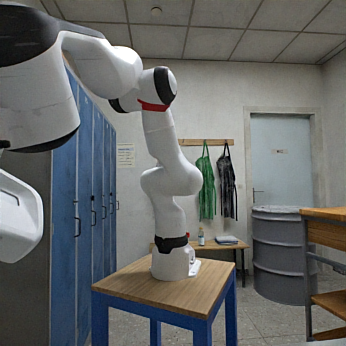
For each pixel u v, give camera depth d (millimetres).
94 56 412
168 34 2324
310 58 2811
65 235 1129
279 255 2083
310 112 2907
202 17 2092
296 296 2019
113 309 2004
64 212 1121
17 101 273
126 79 491
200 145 2756
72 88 1245
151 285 699
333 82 2781
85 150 1472
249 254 2716
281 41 2465
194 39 2412
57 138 318
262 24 2194
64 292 1105
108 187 2181
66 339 1119
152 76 611
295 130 2994
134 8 1970
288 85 2907
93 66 433
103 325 695
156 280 736
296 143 2984
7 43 237
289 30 2286
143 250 2622
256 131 2945
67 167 1166
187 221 2687
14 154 974
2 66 248
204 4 1939
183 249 763
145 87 616
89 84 474
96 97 2681
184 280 732
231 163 2676
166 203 797
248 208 2749
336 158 2750
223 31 2290
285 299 2042
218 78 2829
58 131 312
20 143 306
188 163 757
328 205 2856
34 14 252
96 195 1735
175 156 744
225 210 2659
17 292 941
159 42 2455
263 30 2277
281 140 2968
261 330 1686
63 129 316
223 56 2746
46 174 980
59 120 307
